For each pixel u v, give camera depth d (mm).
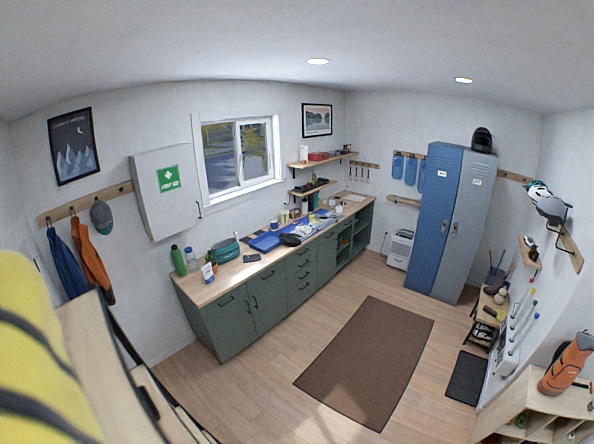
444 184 2200
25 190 835
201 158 1870
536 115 1604
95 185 1266
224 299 1779
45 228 1008
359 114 3178
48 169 952
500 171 2157
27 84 395
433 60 1008
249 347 2235
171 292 1963
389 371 1887
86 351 347
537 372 818
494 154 1975
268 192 2593
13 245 561
